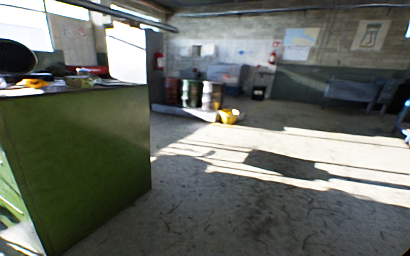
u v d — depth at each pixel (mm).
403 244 1096
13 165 693
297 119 3817
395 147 2631
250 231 1163
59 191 867
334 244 1102
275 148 2389
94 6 4096
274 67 5819
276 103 5396
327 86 5104
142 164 1324
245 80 5614
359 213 1357
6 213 968
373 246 1094
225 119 3172
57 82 1010
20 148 697
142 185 1388
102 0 4482
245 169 1867
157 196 1425
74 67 4320
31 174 751
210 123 3251
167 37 7089
